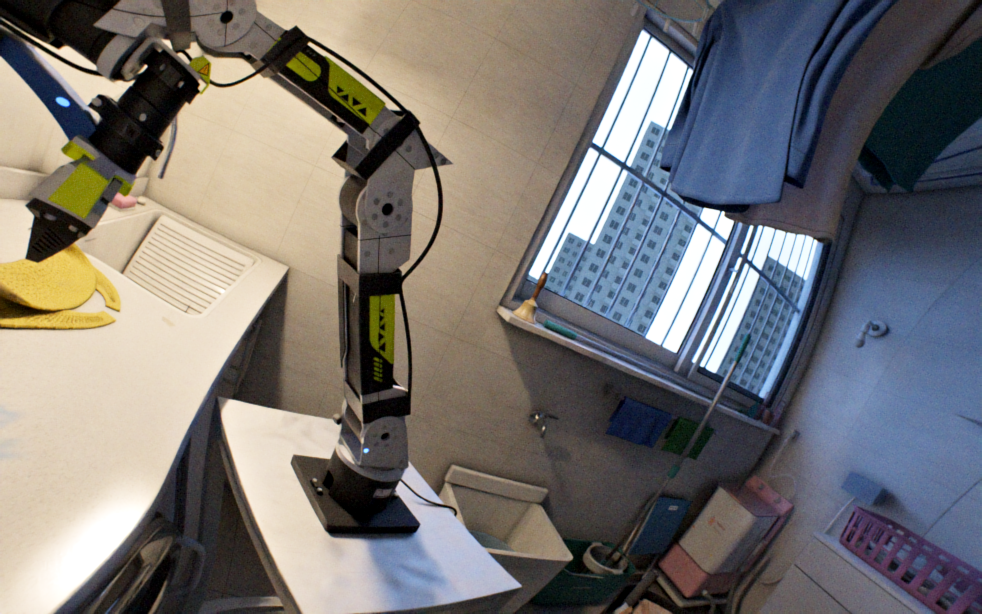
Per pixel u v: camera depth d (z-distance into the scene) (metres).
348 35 1.213
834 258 1.969
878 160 0.982
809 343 2.036
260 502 0.465
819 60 0.581
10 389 0.305
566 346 1.476
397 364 1.485
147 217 1.039
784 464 1.927
